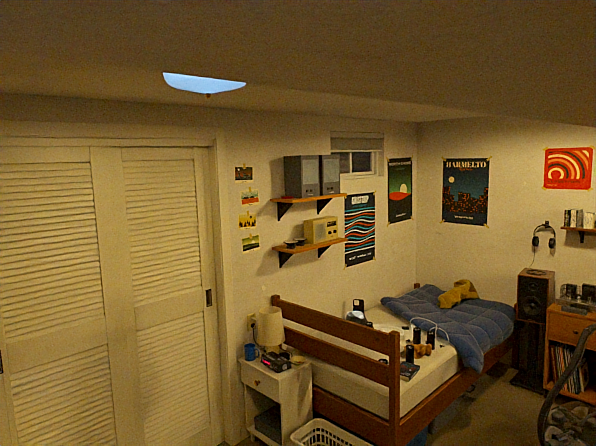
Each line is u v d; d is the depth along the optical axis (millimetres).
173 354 2496
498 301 3713
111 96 1959
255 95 2066
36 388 1970
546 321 3054
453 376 2807
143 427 2391
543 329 3478
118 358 2221
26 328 1925
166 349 2470
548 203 3347
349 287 3521
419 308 3480
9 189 1839
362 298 3661
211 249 2622
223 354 2701
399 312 3372
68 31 293
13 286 1874
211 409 2710
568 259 3292
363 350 2619
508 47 377
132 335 2307
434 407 2595
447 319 3215
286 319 3032
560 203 3288
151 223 2350
